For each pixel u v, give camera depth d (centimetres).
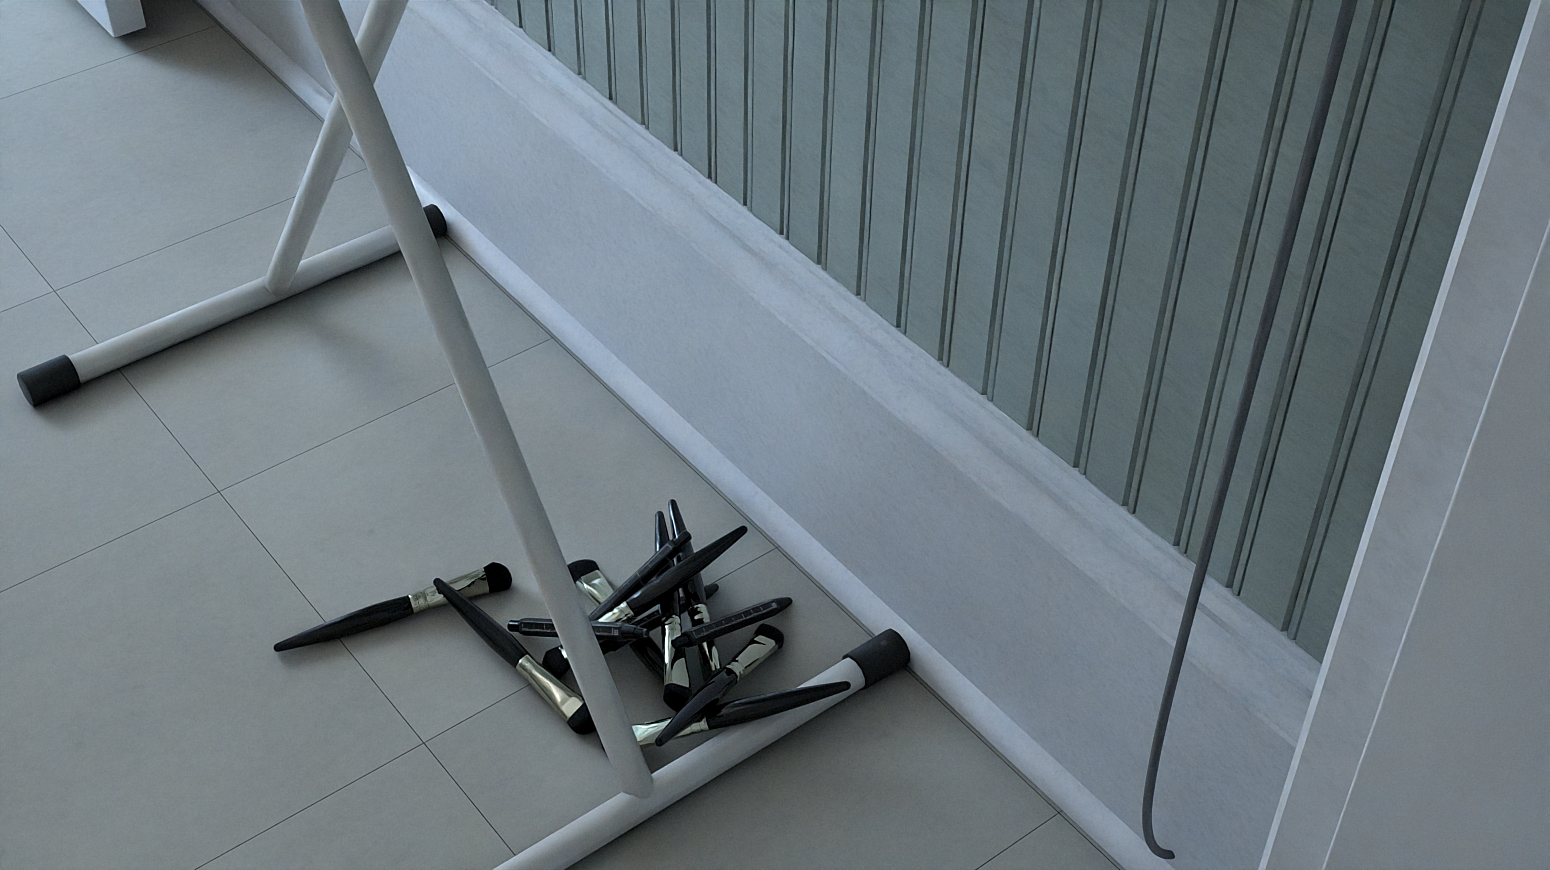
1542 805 30.8
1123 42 101.2
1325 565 105.6
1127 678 122.6
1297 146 94.7
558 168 156.8
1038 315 116.6
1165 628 116.9
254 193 181.4
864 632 144.1
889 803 133.1
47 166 183.8
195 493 153.2
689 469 156.1
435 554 149.0
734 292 142.2
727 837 130.9
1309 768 36.9
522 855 126.7
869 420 134.6
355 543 149.7
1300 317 99.7
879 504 138.3
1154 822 127.0
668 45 137.8
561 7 148.1
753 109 132.4
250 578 146.9
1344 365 98.2
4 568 147.2
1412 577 32.6
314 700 138.6
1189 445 110.5
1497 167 27.8
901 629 142.1
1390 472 32.0
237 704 138.3
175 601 145.1
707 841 130.6
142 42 199.3
